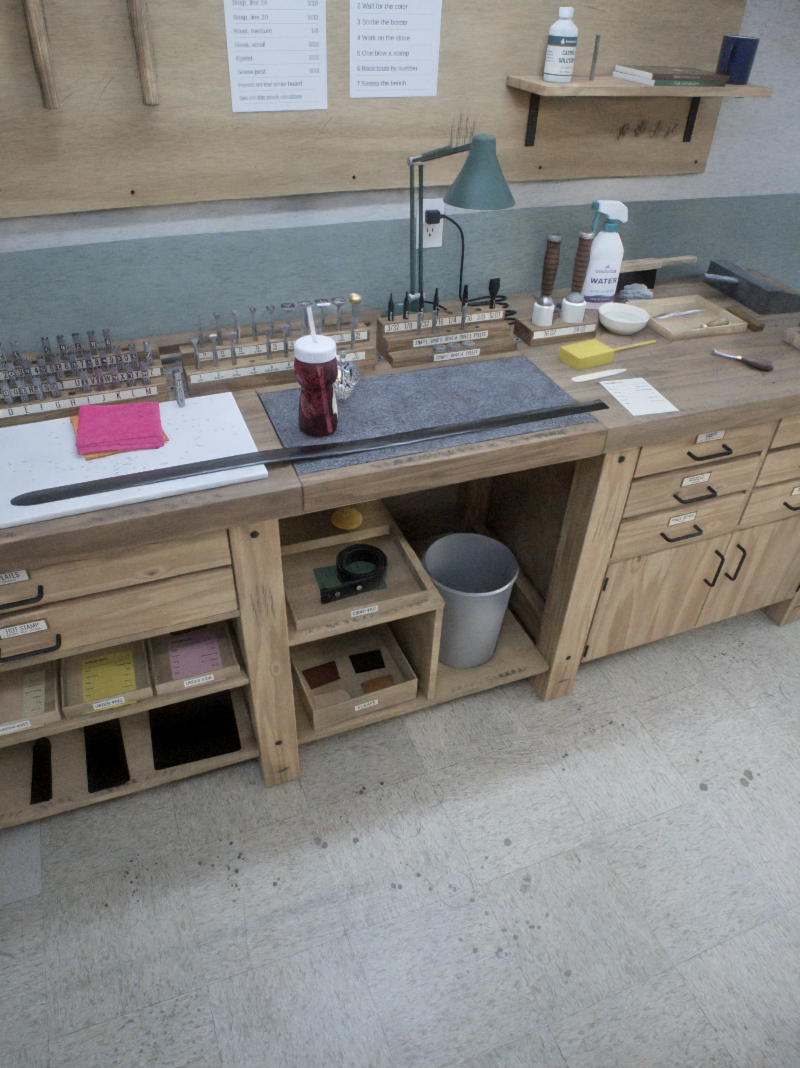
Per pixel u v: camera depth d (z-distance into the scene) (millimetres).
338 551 1731
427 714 1974
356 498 1291
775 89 1877
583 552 1675
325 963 1472
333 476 1255
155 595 1300
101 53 1312
